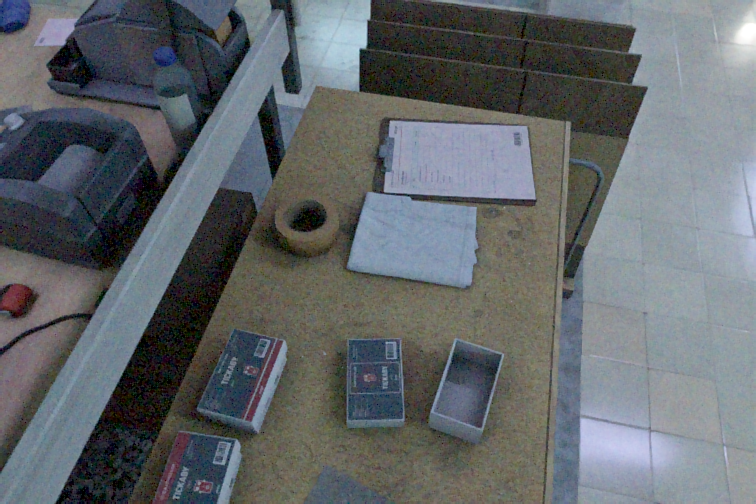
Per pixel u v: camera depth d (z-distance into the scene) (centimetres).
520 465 85.7
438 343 97.4
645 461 164.5
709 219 215.9
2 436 80.2
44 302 92.7
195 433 82.3
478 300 102.3
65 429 73.9
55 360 86.9
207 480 78.5
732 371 180.5
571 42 165.9
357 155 123.2
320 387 92.8
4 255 98.1
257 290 103.5
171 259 93.4
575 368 181.1
